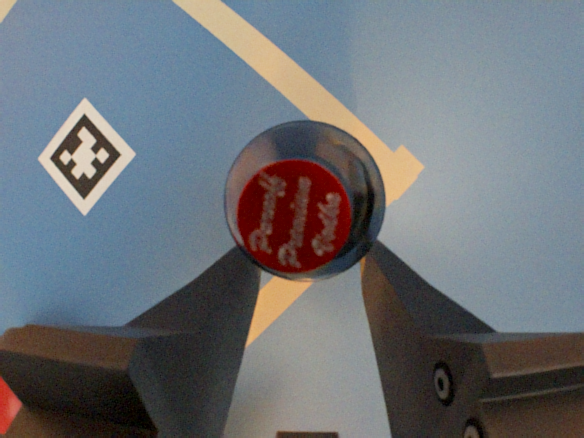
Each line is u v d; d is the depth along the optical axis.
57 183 0.213
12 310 0.225
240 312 0.102
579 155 0.187
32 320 0.224
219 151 0.204
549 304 0.197
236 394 0.216
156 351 0.058
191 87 0.202
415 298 0.083
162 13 0.199
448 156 0.195
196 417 0.075
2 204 0.218
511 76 0.187
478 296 0.200
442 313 0.077
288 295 0.208
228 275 0.095
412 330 0.077
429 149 0.195
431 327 0.073
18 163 0.214
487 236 0.197
